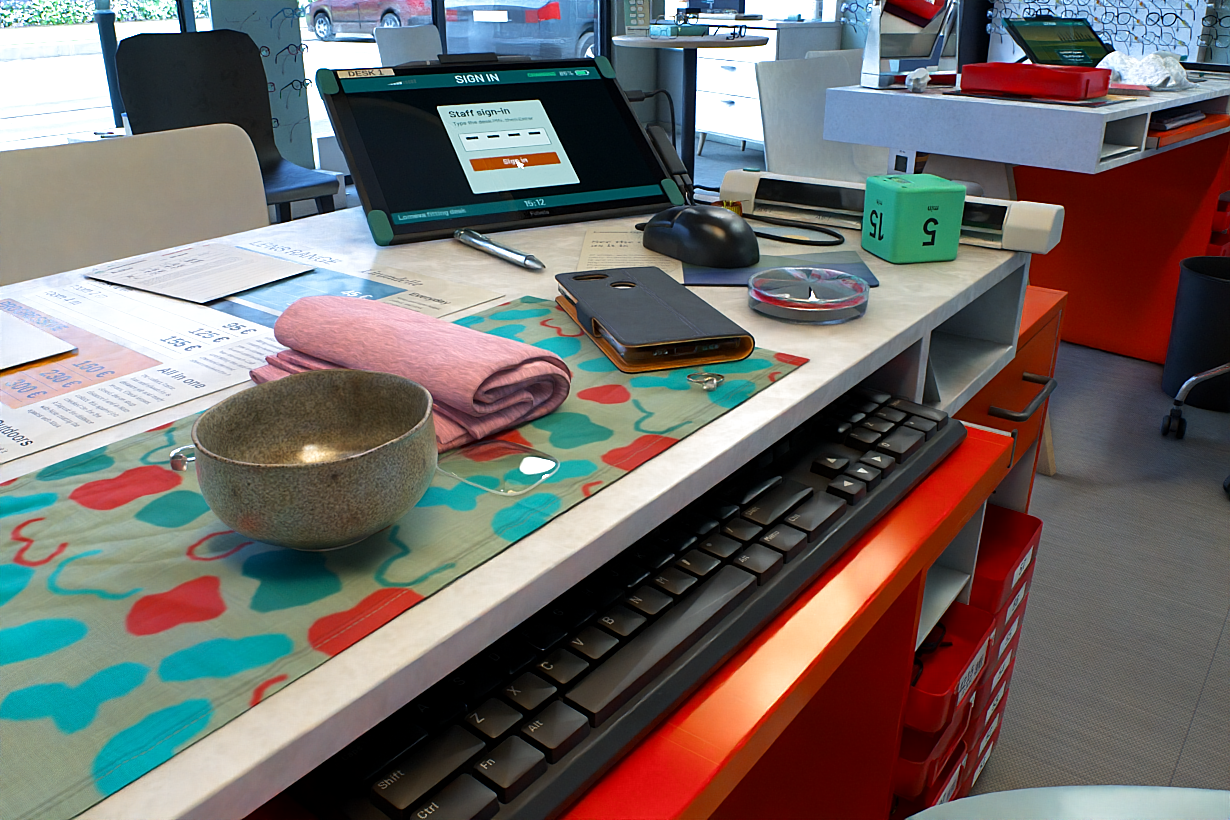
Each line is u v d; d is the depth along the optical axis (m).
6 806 0.258
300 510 0.342
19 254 1.163
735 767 0.373
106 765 0.272
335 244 0.832
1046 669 1.483
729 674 0.411
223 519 0.355
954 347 0.857
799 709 0.416
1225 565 1.743
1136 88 2.018
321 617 0.339
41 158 1.181
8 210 1.151
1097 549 1.799
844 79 2.591
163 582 0.357
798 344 0.596
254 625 0.333
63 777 0.268
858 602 0.459
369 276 0.736
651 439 0.469
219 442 0.387
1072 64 2.499
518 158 0.907
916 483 0.559
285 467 0.335
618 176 0.934
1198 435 2.254
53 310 0.665
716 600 0.425
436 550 0.378
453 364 0.463
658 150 0.972
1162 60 2.127
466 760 0.337
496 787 0.328
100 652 0.319
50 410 0.506
